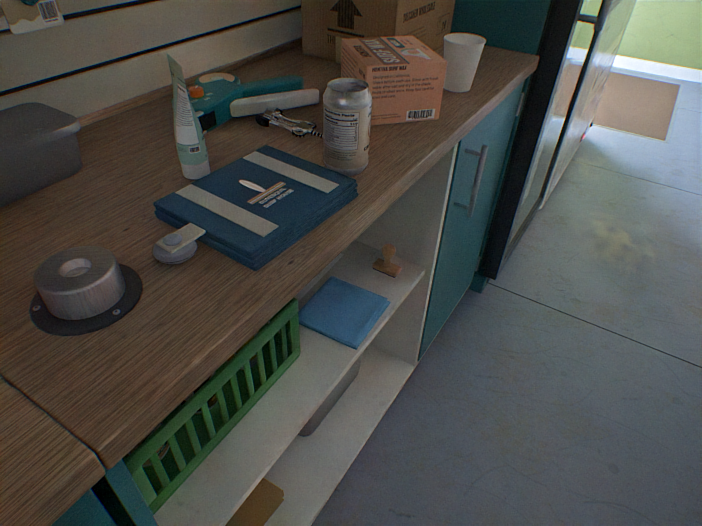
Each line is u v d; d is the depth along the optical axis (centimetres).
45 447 35.9
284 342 83.7
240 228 53.5
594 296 175.7
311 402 83.6
